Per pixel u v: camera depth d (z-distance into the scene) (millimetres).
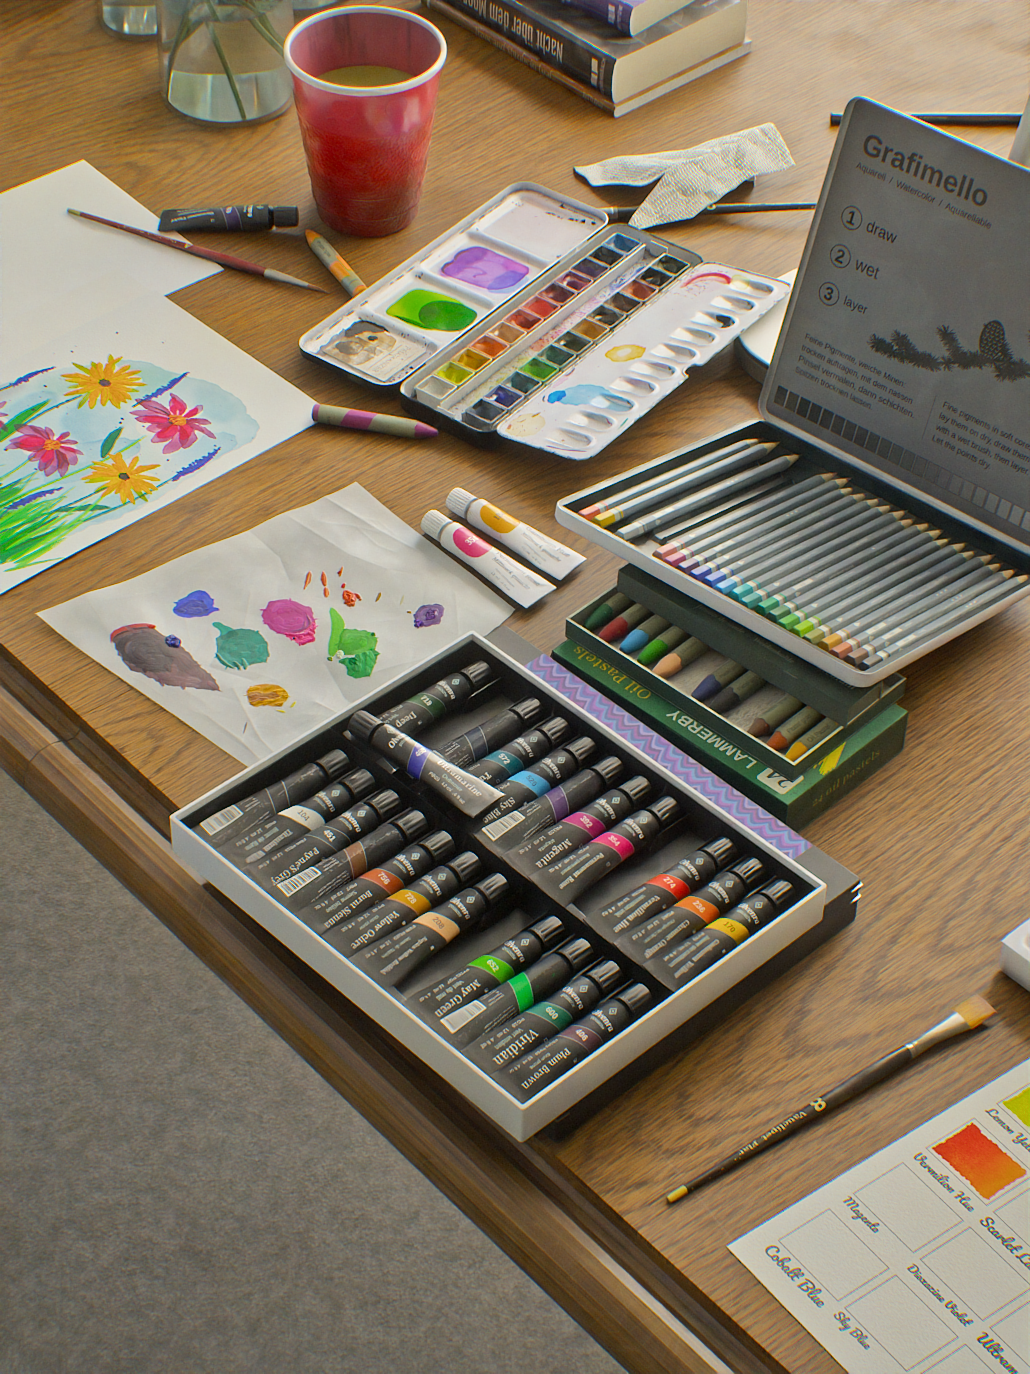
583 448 1670
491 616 1602
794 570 1556
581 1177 1332
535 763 1459
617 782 1464
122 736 1531
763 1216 1319
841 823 1496
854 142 1623
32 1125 2311
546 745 1470
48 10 2048
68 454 1693
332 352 1760
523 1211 1329
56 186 1892
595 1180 1331
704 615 1527
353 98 1772
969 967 1428
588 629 1547
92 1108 2324
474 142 1939
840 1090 1361
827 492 1640
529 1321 2189
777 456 1681
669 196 1872
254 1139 2305
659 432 1722
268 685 1557
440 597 1611
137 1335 2173
